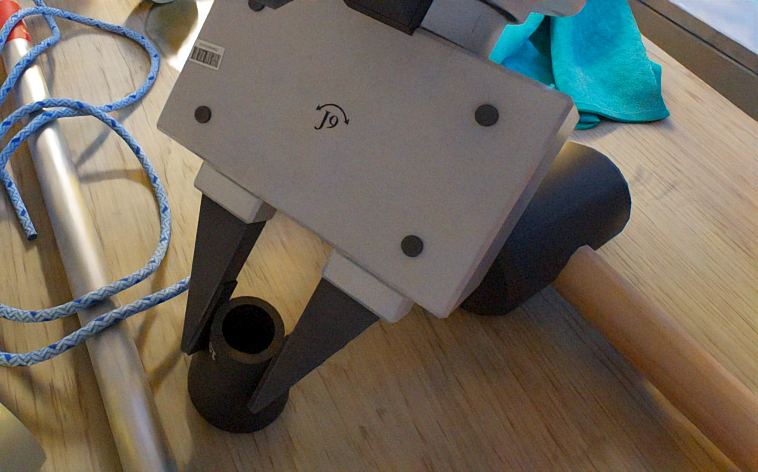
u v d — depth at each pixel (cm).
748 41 53.7
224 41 22.4
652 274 32.7
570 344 29.7
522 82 17.7
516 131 17.7
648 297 31.8
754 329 30.9
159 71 41.2
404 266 18.9
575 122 21.3
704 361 25.7
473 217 18.1
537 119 17.4
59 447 25.2
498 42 42.1
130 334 27.1
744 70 54.2
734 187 37.4
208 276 24.8
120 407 24.6
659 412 27.8
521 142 17.6
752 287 32.6
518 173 17.6
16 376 27.0
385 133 19.4
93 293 27.1
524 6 19.9
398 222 19.1
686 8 56.7
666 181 37.4
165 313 29.5
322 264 31.9
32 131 33.5
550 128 17.3
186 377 27.5
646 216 35.4
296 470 25.2
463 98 18.4
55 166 32.3
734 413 24.7
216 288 24.6
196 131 22.7
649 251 33.7
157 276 30.8
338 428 26.4
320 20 20.7
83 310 27.5
